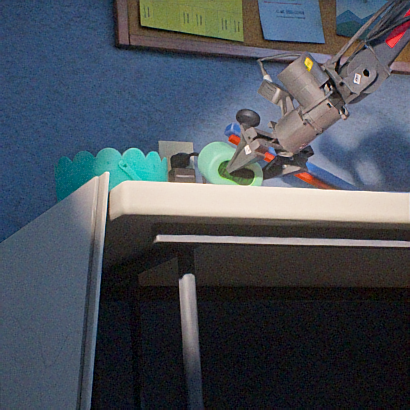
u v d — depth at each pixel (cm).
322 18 243.6
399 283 223.0
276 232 161.4
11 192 208.9
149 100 224.2
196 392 157.9
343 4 246.5
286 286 217.6
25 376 167.8
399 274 212.0
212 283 208.5
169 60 227.8
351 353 230.6
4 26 215.1
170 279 201.2
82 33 221.4
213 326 219.6
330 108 186.3
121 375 210.1
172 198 151.5
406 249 171.7
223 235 157.9
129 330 212.5
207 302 220.1
